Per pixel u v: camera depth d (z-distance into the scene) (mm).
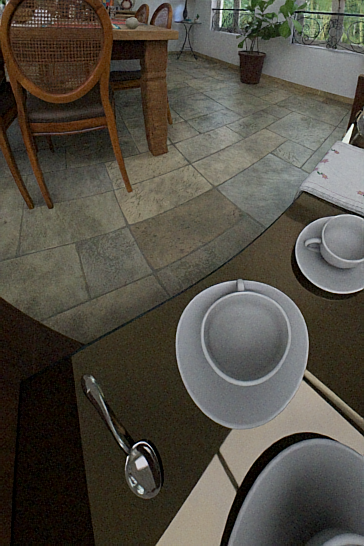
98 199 537
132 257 335
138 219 515
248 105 1905
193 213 621
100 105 661
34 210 309
